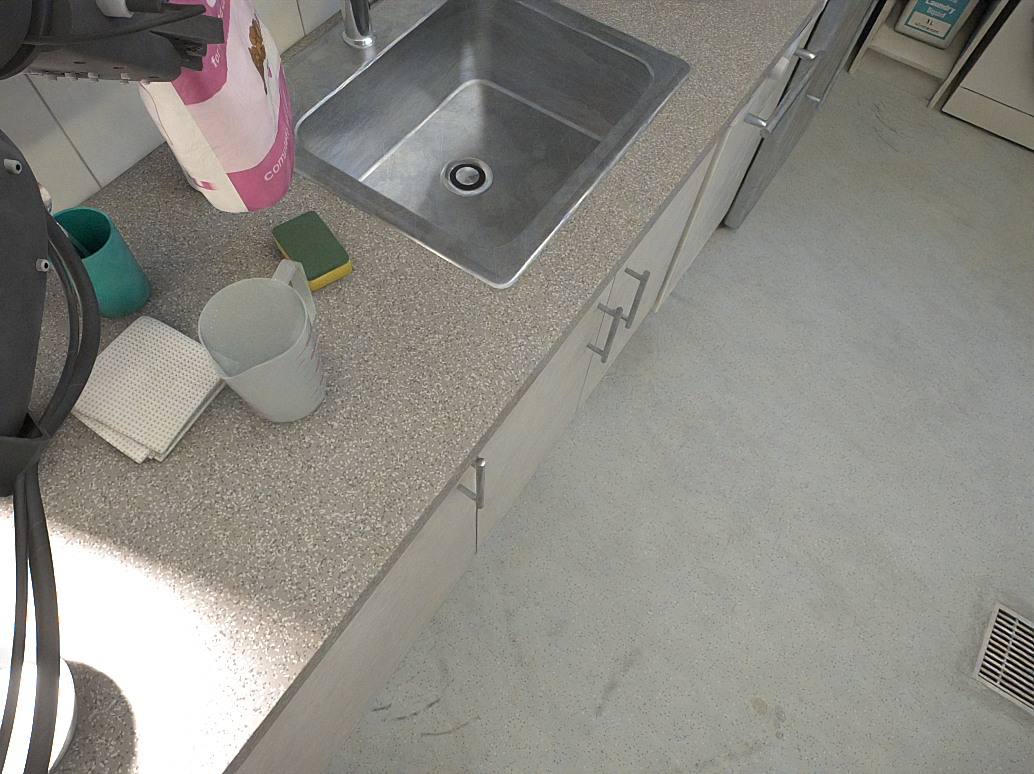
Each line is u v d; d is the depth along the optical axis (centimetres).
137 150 95.6
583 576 163.1
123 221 90.9
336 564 71.8
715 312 200.4
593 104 122.1
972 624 162.7
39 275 23.8
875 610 163.0
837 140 236.0
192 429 77.9
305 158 97.4
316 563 71.7
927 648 159.6
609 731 148.2
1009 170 233.3
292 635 68.3
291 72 105.4
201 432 77.8
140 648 67.1
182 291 86.4
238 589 70.1
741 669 155.3
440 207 117.0
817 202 222.4
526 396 107.6
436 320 86.3
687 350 193.9
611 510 171.0
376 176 119.5
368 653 108.1
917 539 171.6
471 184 119.5
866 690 154.7
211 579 70.4
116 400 77.5
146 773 62.4
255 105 53.0
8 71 30.1
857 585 165.5
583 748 146.4
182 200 93.1
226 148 53.3
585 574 163.4
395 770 142.8
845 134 237.6
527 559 164.3
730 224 209.0
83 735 63.5
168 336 81.5
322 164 97.1
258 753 84.6
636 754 146.4
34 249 23.2
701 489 174.8
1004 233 220.0
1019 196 227.9
